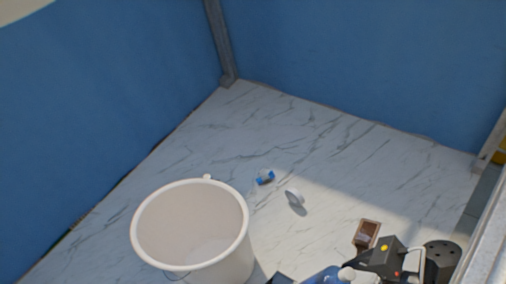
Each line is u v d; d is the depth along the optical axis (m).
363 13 1.015
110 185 1.227
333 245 1.106
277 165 1.260
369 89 1.223
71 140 1.031
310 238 1.120
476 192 2.061
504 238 0.237
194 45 1.251
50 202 1.071
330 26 1.100
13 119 0.895
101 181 1.186
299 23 1.133
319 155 1.274
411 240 1.105
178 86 1.285
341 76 1.242
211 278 0.903
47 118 0.952
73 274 1.090
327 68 1.241
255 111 1.386
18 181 0.969
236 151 1.296
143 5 1.046
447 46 0.986
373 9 0.991
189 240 1.083
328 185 1.213
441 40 0.977
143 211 0.878
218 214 1.028
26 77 0.889
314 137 1.314
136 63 1.093
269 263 1.085
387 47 1.068
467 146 1.235
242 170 1.255
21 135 0.920
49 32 0.889
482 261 0.229
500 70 0.967
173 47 1.185
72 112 1.001
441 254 0.546
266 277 1.064
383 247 0.566
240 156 1.284
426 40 0.996
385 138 1.300
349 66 1.188
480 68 0.988
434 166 1.233
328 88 1.317
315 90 1.349
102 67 1.020
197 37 1.244
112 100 1.081
